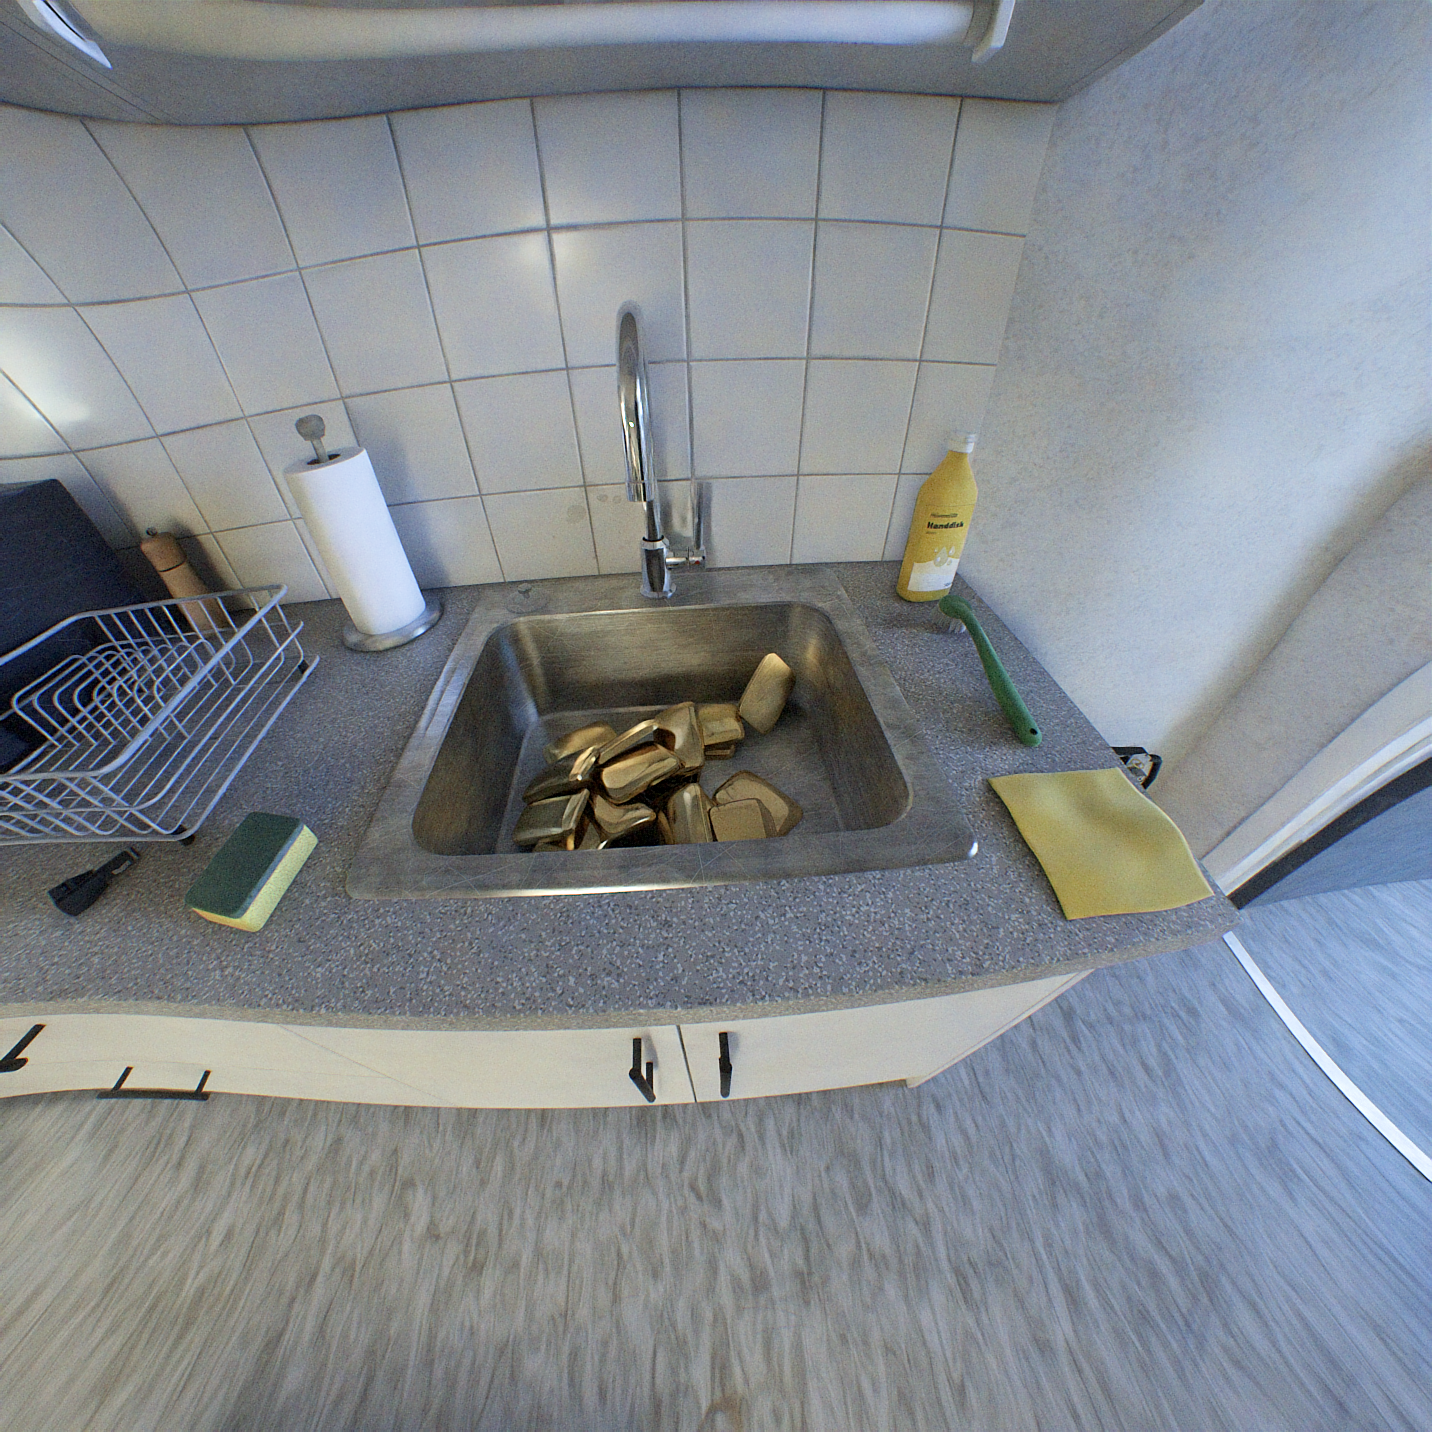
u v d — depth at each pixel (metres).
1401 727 0.746
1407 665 0.740
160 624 0.676
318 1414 0.636
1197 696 1.062
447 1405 0.637
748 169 0.453
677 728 0.687
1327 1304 0.692
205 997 0.315
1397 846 1.001
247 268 0.462
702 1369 0.663
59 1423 0.660
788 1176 0.869
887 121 0.425
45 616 0.512
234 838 0.385
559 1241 0.793
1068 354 0.589
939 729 0.506
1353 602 0.808
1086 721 0.507
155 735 0.500
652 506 0.631
